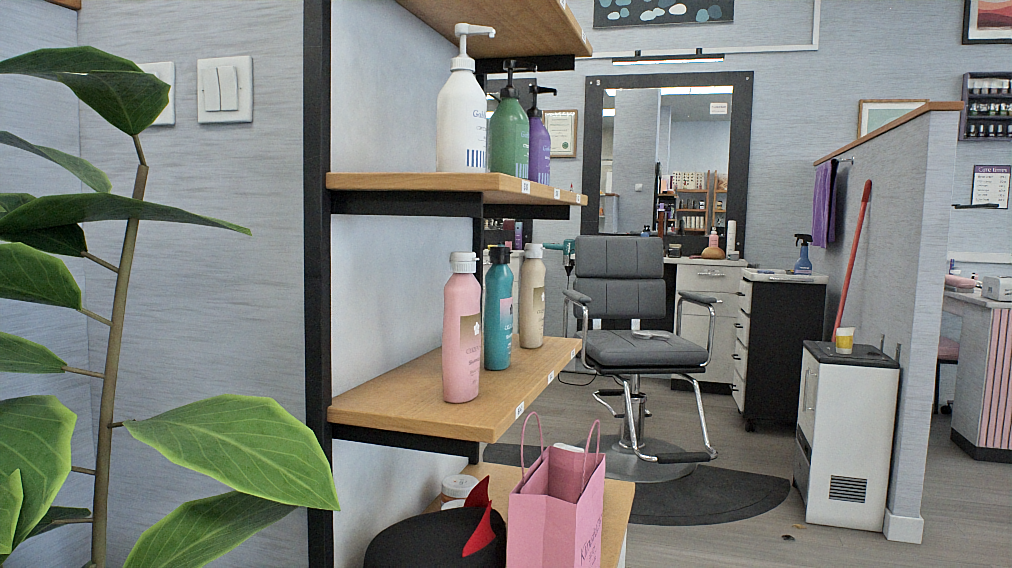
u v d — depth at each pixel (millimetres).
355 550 915
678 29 4180
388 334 983
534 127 1152
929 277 2068
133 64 685
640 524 2269
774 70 4038
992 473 2777
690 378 2633
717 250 3979
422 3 947
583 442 3044
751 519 2319
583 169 4419
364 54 865
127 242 631
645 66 4263
